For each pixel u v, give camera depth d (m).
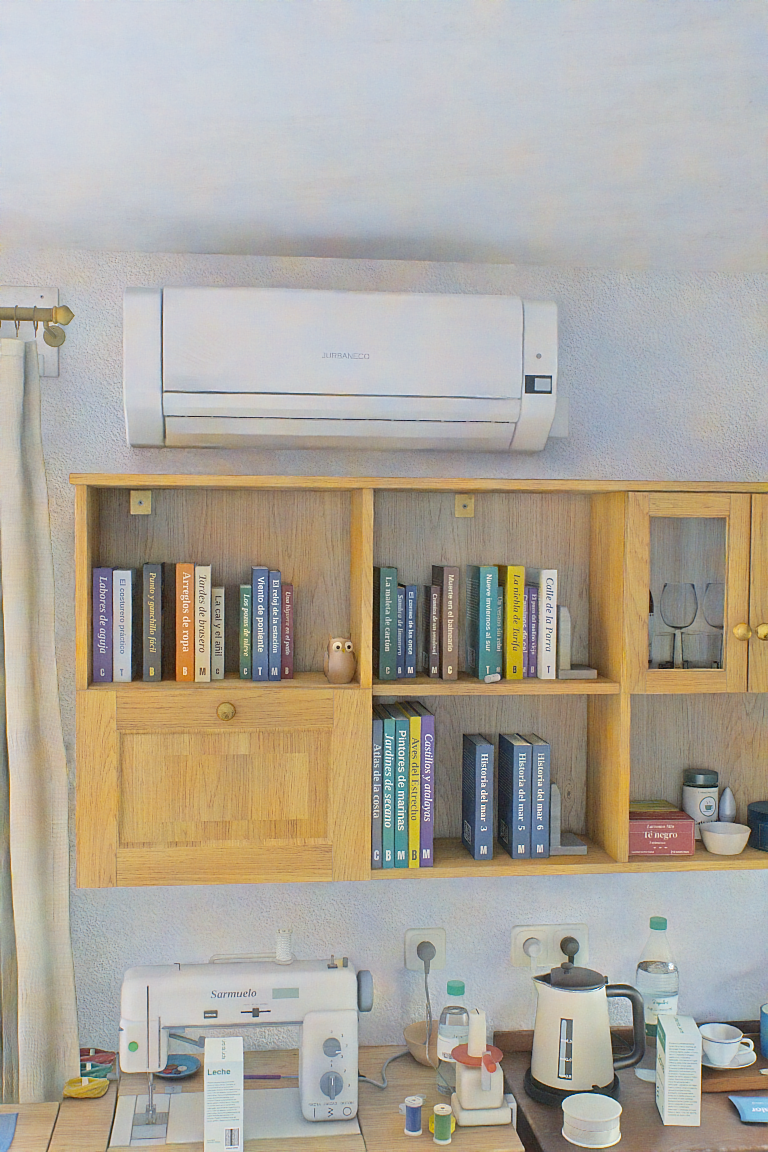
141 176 2.181
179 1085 2.391
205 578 2.358
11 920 2.355
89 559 2.301
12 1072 2.370
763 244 2.494
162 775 2.274
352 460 2.540
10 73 1.873
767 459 2.647
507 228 2.404
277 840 2.309
